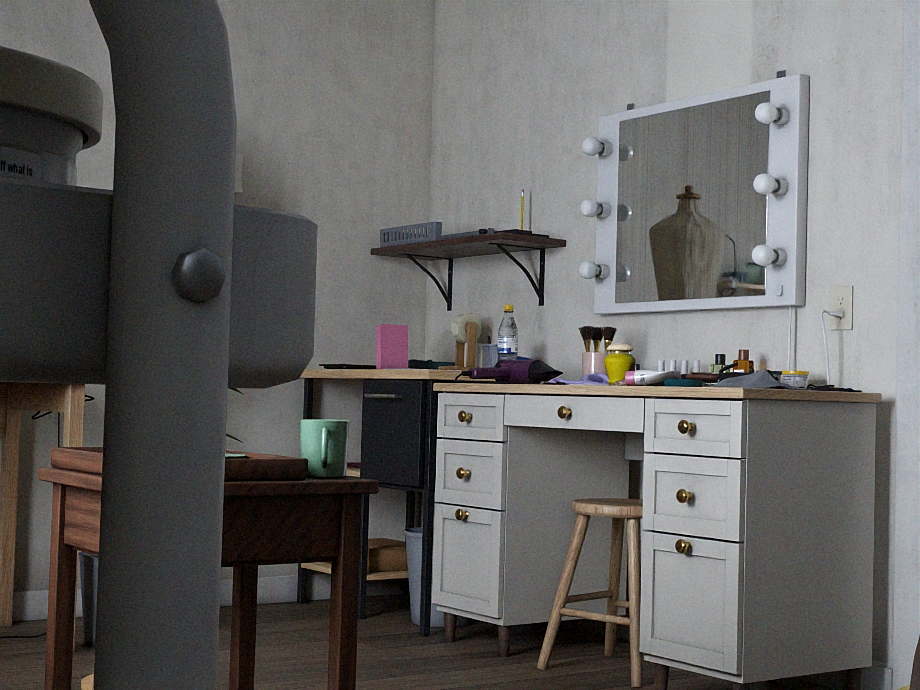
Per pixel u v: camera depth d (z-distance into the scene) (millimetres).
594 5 4539
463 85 5100
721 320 4029
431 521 4261
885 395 3567
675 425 3401
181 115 205
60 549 2373
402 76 5179
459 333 4757
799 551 3329
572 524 4073
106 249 218
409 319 5182
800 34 3845
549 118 4696
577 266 4546
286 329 238
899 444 3505
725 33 4070
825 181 3752
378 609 4751
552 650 4071
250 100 4810
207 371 207
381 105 5123
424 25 5240
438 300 5164
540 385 3791
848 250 3681
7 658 3725
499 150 4909
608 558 4153
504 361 4294
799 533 3330
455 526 4102
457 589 4080
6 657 3738
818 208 3767
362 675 3629
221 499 212
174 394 204
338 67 5018
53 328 213
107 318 218
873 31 3650
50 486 4383
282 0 4889
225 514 2183
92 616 3921
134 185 205
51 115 231
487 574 3970
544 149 4710
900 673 3473
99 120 247
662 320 4222
